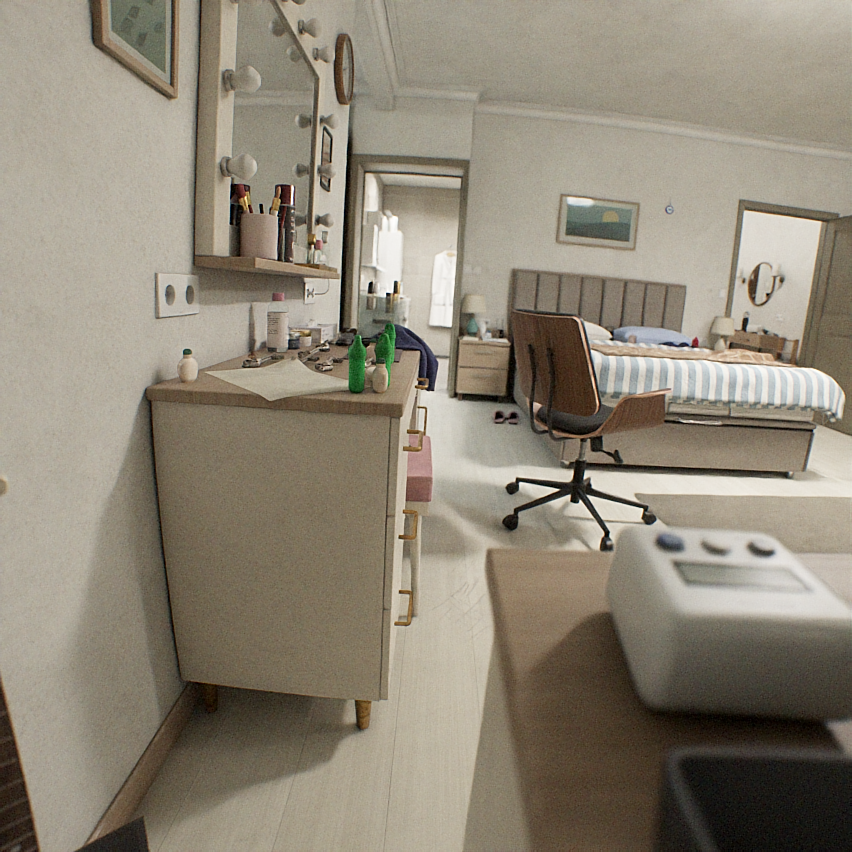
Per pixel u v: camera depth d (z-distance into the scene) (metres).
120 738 0.782
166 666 0.946
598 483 2.693
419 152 4.246
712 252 4.659
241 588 0.940
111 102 0.670
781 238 6.122
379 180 6.766
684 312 4.796
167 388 0.847
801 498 2.535
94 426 0.711
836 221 4.436
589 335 4.214
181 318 0.963
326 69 1.867
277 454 0.878
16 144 0.519
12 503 0.555
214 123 0.928
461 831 0.822
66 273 0.624
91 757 0.706
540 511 2.294
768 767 0.156
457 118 4.175
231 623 0.960
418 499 1.370
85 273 0.663
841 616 0.220
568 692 0.255
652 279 4.733
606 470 2.915
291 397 0.845
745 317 6.748
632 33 2.919
